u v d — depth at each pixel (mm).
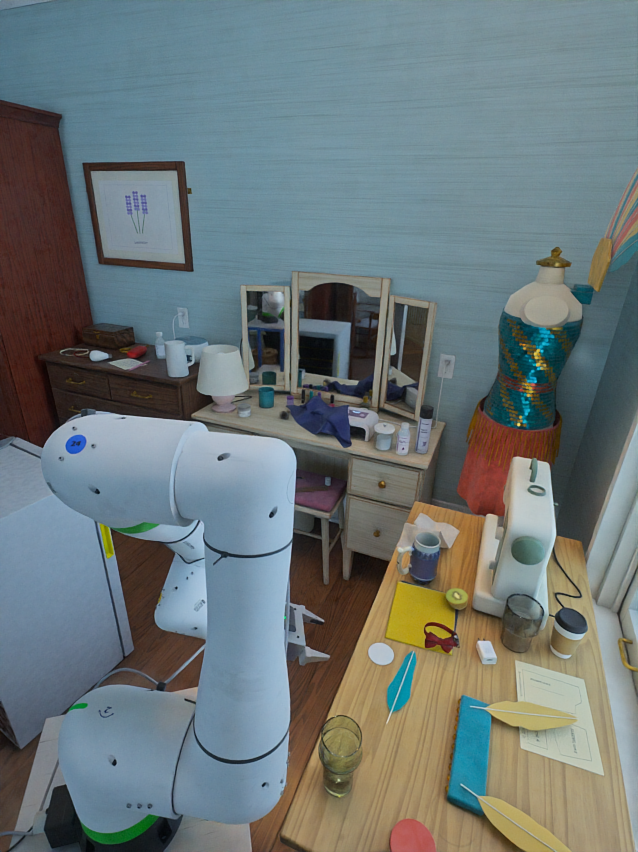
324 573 2208
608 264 1304
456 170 1809
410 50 1719
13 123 2206
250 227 2234
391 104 1809
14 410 2518
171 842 684
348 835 725
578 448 2031
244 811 558
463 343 2051
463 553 1355
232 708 530
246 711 532
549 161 1684
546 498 1113
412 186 1891
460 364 2092
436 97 1743
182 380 2161
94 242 2639
